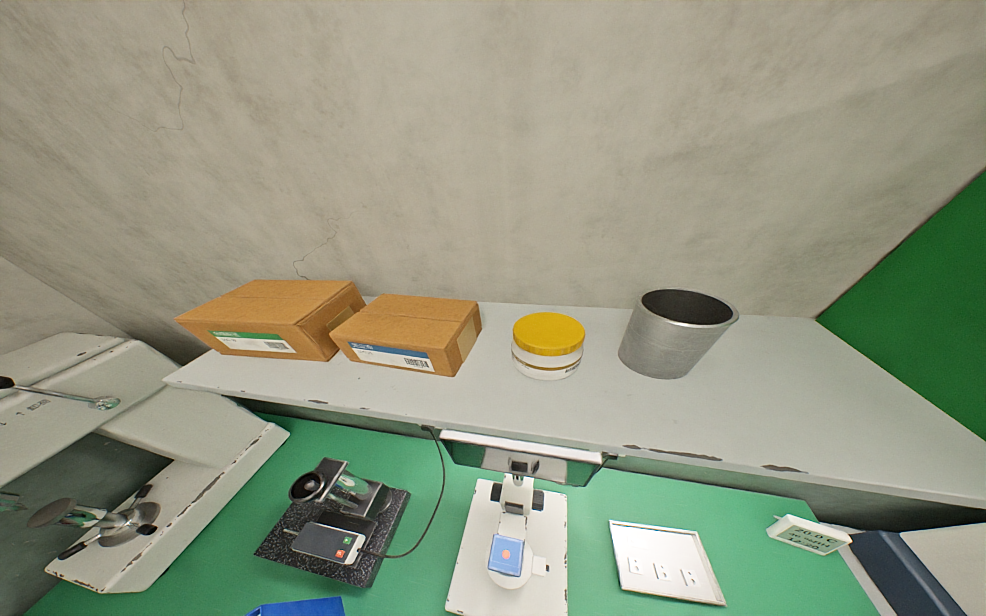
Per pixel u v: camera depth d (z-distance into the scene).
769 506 0.722
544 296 0.392
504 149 0.265
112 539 0.647
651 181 0.262
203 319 0.292
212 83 0.270
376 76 0.242
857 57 0.185
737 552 0.648
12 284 0.612
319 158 0.305
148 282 0.561
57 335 0.593
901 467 0.189
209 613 0.616
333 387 0.287
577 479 0.469
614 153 0.251
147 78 0.278
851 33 0.179
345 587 0.638
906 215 0.244
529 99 0.234
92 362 0.537
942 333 0.225
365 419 0.952
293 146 0.301
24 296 0.628
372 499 0.654
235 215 0.388
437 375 0.293
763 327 0.328
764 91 0.205
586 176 0.269
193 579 0.668
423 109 0.253
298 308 0.300
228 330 0.299
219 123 0.297
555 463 0.429
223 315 0.297
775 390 0.249
